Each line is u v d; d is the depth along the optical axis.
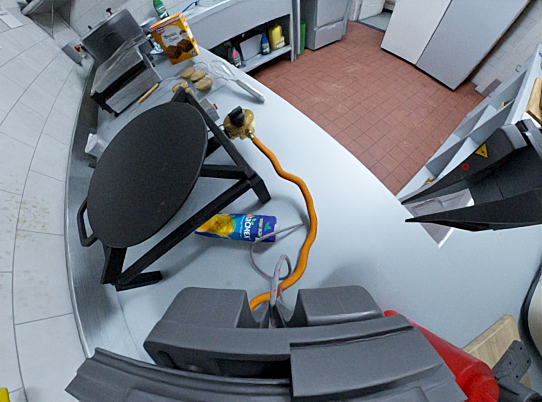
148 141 0.246
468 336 0.170
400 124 1.293
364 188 0.294
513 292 0.167
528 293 0.155
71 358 0.155
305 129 0.361
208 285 0.285
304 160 0.335
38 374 0.103
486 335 0.154
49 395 0.097
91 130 0.535
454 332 0.180
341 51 1.793
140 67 0.494
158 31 0.469
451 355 0.090
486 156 0.076
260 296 0.253
